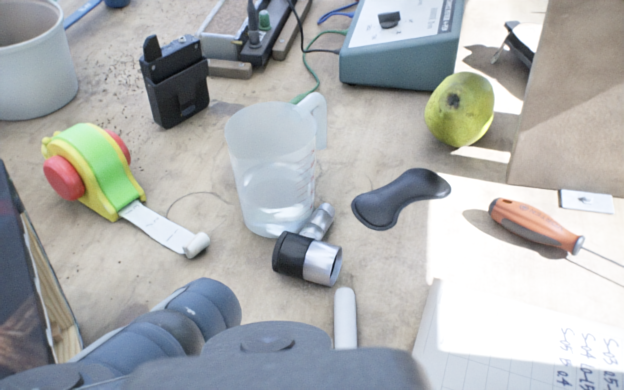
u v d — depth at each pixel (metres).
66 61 0.671
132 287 0.497
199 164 0.608
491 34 0.775
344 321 0.447
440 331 0.452
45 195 0.580
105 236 0.540
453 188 0.572
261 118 0.529
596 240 0.521
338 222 0.544
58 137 0.538
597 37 0.469
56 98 0.670
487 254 0.512
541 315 0.461
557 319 0.458
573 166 0.545
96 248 0.530
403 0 0.726
